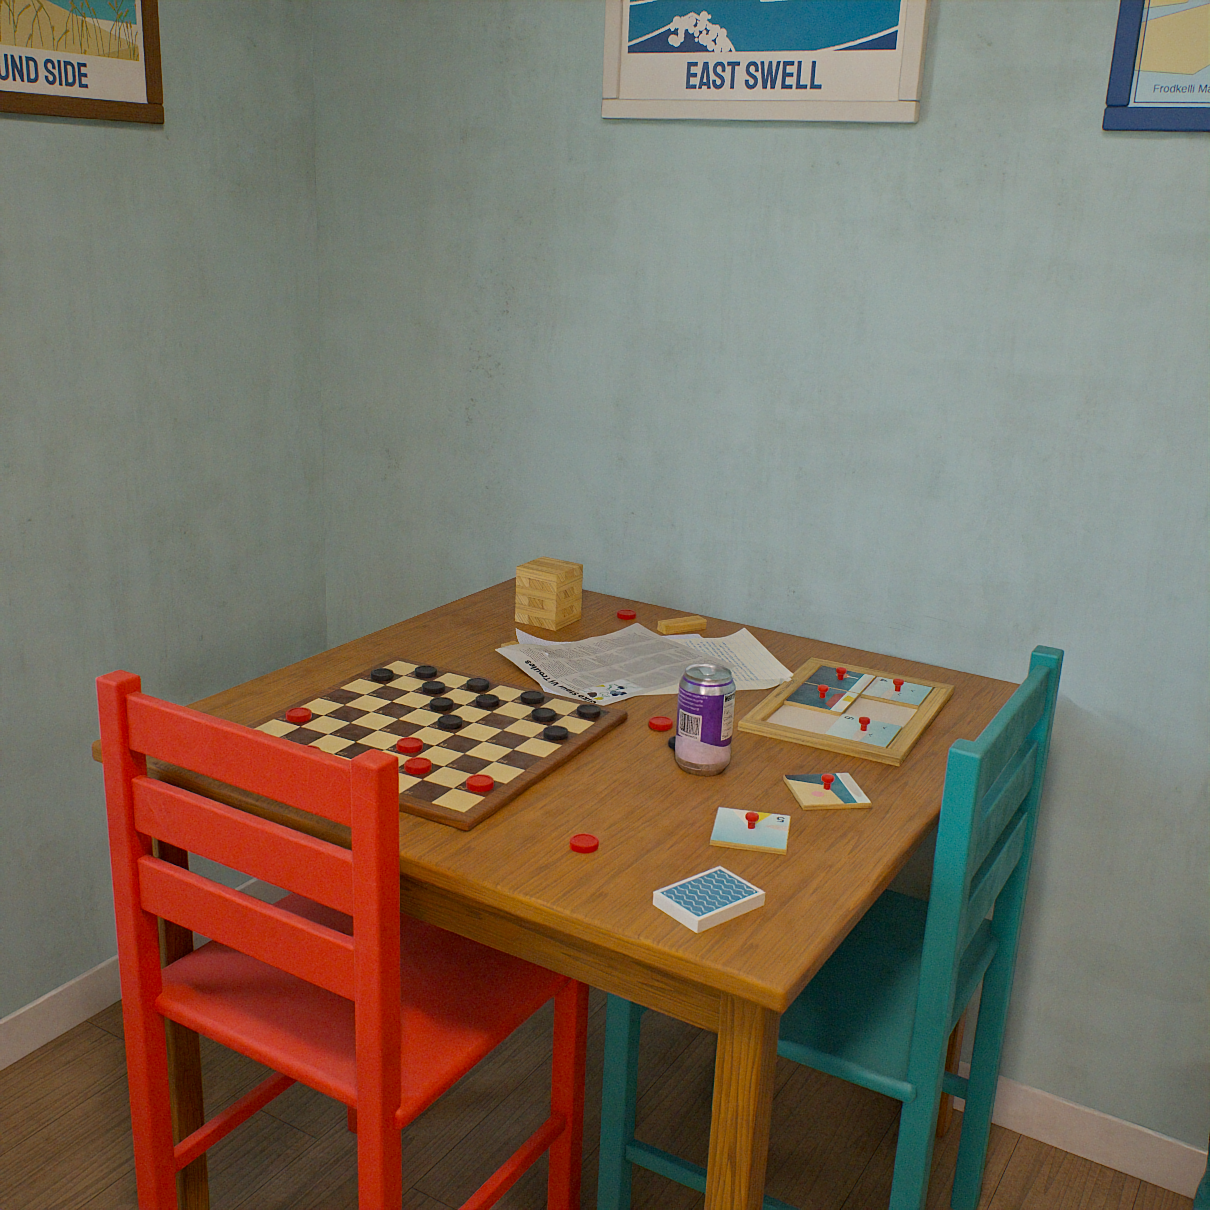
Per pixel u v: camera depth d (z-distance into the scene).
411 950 1.686
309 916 1.753
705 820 1.440
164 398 2.162
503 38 2.097
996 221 1.778
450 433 2.341
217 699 1.712
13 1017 2.123
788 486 2.028
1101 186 1.701
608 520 2.213
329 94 2.299
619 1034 1.672
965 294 1.822
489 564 2.366
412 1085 1.436
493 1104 2.094
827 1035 1.551
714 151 1.960
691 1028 2.304
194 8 2.067
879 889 1.339
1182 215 1.661
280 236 2.313
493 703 1.691
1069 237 1.735
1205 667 1.777
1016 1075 2.069
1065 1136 2.038
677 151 1.990
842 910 1.271
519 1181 1.935
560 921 1.254
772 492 2.045
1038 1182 1.977
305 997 1.581
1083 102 1.688
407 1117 1.400
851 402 1.944
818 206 1.899
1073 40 1.677
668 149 1.997
